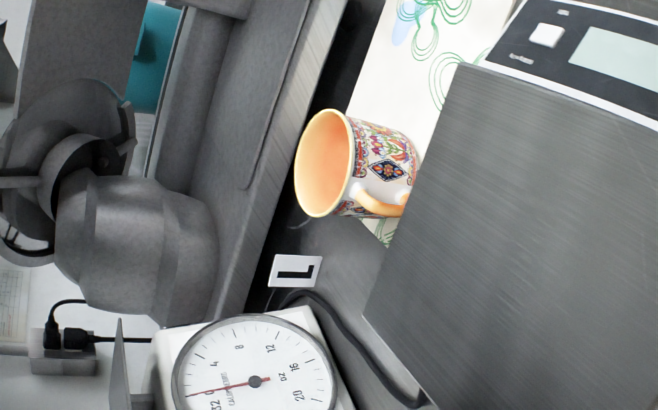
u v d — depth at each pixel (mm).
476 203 265
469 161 272
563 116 219
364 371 449
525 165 237
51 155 575
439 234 288
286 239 622
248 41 611
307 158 426
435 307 284
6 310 700
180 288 613
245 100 590
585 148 207
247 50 609
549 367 210
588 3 274
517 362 227
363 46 509
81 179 619
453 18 384
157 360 440
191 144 778
